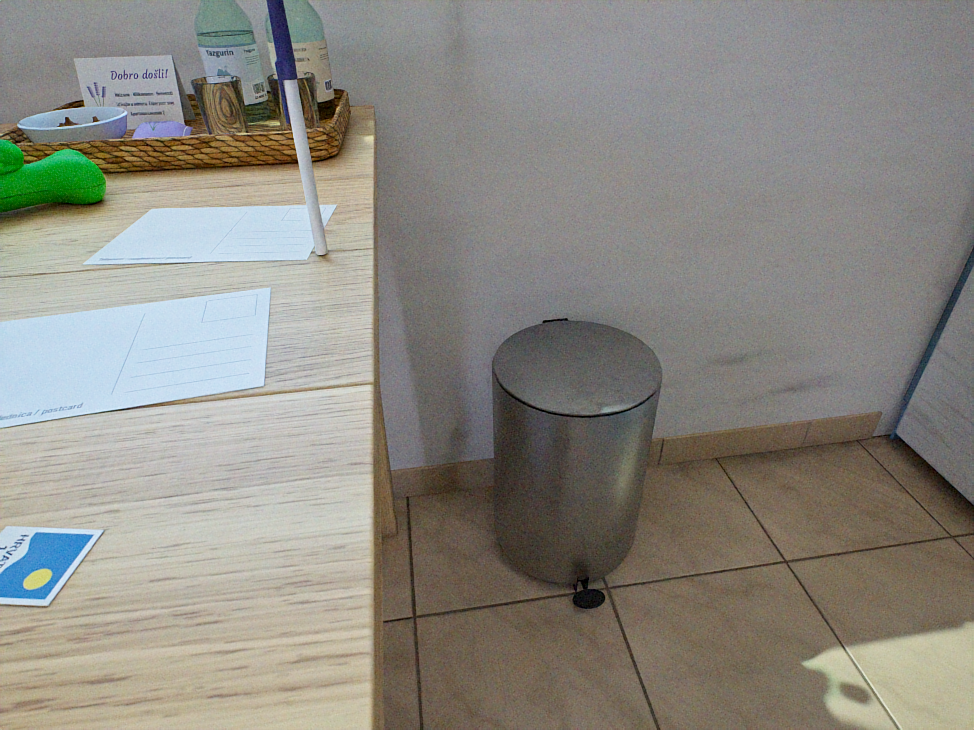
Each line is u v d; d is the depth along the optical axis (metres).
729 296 1.093
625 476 0.911
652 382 0.875
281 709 0.163
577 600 0.989
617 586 1.062
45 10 0.714
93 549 0.208
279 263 0.397
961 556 1.098
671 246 1.018
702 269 1.053
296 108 0.353
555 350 0.948
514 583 1.068
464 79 0.825
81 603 0.191
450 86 0.827
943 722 0.866
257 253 0.410
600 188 0.942
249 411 0.269
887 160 0.990
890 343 1.218
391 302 0.996
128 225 0.459
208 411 0.270
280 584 0.195
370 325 0.329
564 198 0.942
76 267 0.398
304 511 0.220
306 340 0.318
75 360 0.305
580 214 0.961
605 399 0.844
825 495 1.225
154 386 0.285
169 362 0.302
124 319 0.338
